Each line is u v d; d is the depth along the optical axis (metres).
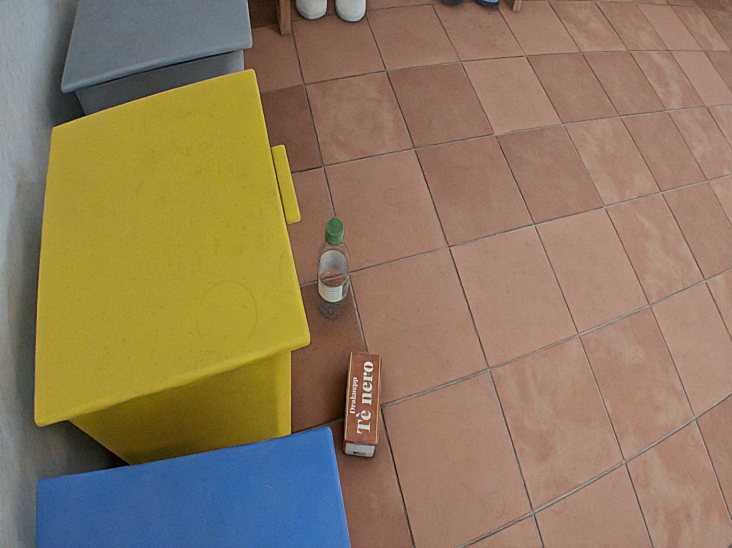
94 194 0.559
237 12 0.733
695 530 0.854
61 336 0.475
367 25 1.446
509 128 1.302
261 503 0.428
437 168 1.211
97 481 0.417
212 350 0.488
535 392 0.972
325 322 1.003
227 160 0.597
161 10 0.728
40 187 0.683
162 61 0.678
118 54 0.676
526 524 0.853
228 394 0.561
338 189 1.155
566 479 0.895
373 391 0.871
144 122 0.616
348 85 1.316
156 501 0.417
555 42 1.518
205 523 0.414
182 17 0.721
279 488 0.435
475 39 1.468
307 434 0.460
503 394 0.965
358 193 1.155
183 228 0.548
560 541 0.842
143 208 0.556
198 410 0.567
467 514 0.857
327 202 1.135
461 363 0.988
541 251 1.130
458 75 1.379
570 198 1.213
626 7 1.708
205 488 0.428
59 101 0.797
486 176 1.215
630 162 1.303
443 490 0.874
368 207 1.139
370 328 1.006
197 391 0.526
